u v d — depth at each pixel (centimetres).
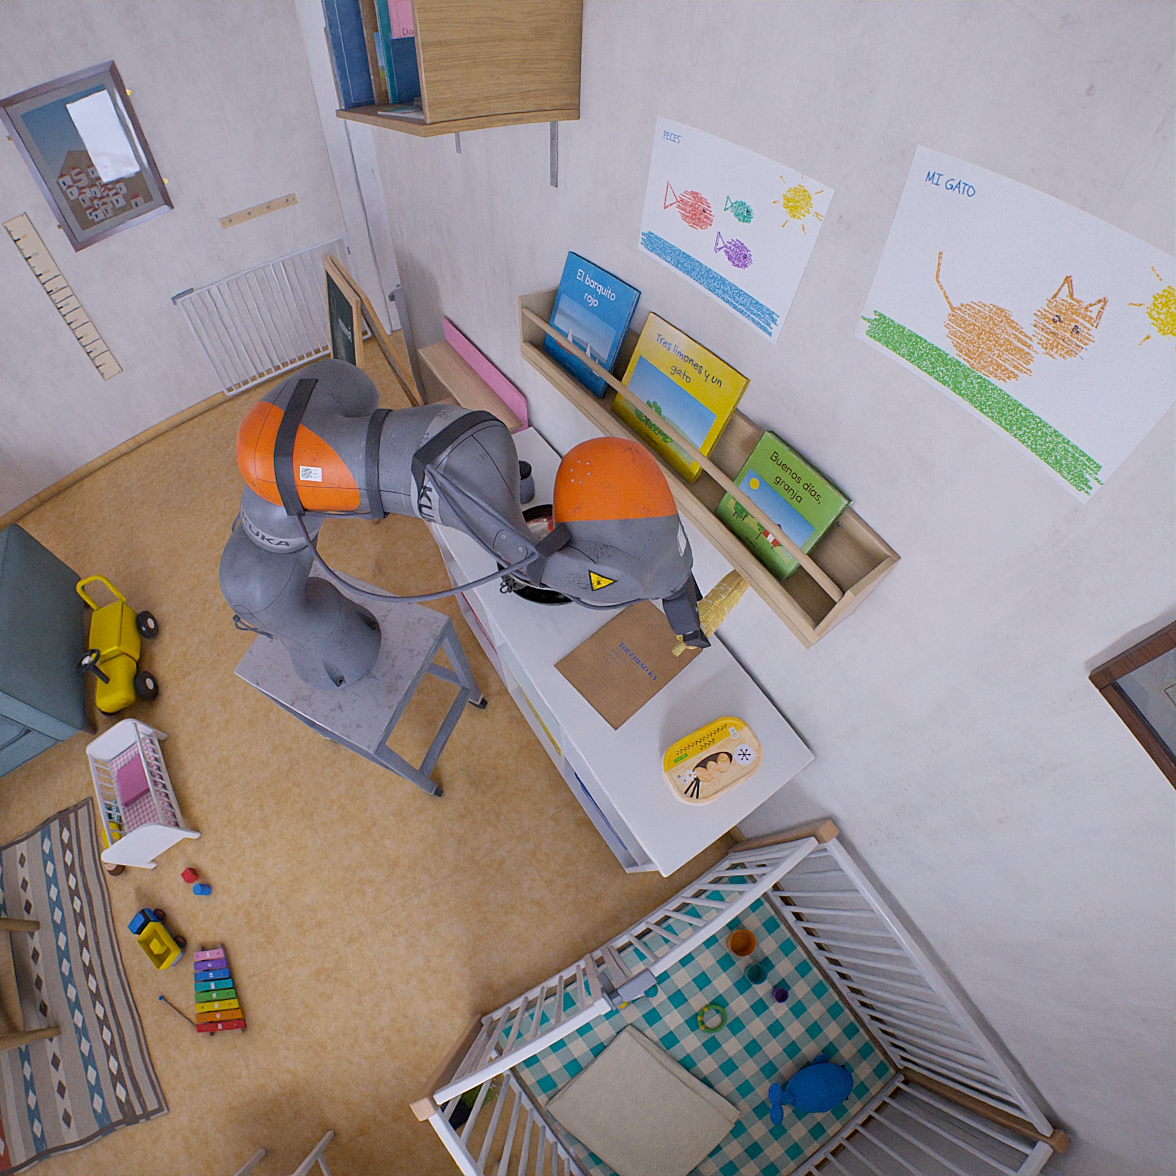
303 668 104.9
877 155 33.6
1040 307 29.4
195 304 216.6
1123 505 30.2
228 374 259.8
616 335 79.7
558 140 67.7
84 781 145.1
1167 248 19.2
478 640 180.3
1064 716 42.3
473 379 149.8
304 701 107.9
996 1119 66.1
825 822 92.5
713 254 57.5
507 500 50.2
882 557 57.4
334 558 205.9
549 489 124.1
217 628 185.5
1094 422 29.8
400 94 70.8
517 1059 69.7
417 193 127.8
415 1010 119.9
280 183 196.7
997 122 23.9
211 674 174.4
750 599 89.7
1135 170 18.4
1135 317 23.3
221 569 77.0
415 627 119.5
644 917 133.5
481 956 130.4
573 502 49.5
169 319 212.6
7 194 118.9
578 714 94.1
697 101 44.7
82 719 146.5
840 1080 95.0
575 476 49.3
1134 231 20.5
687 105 46.1
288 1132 94.0
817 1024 112.3
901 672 63.9
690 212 56.3
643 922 128.0
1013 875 55.3
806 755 90.3
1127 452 28.2
